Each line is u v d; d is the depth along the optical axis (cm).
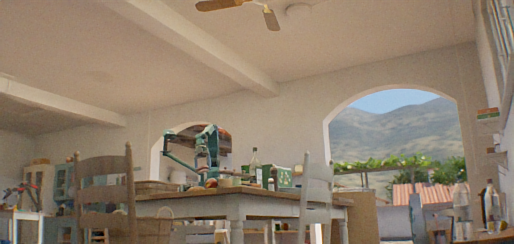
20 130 944.8
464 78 534.2
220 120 722.2
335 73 630.5
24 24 461.1
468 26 497.3
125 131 838.8
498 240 169.8
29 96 657.9
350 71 618.8
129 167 168.1
